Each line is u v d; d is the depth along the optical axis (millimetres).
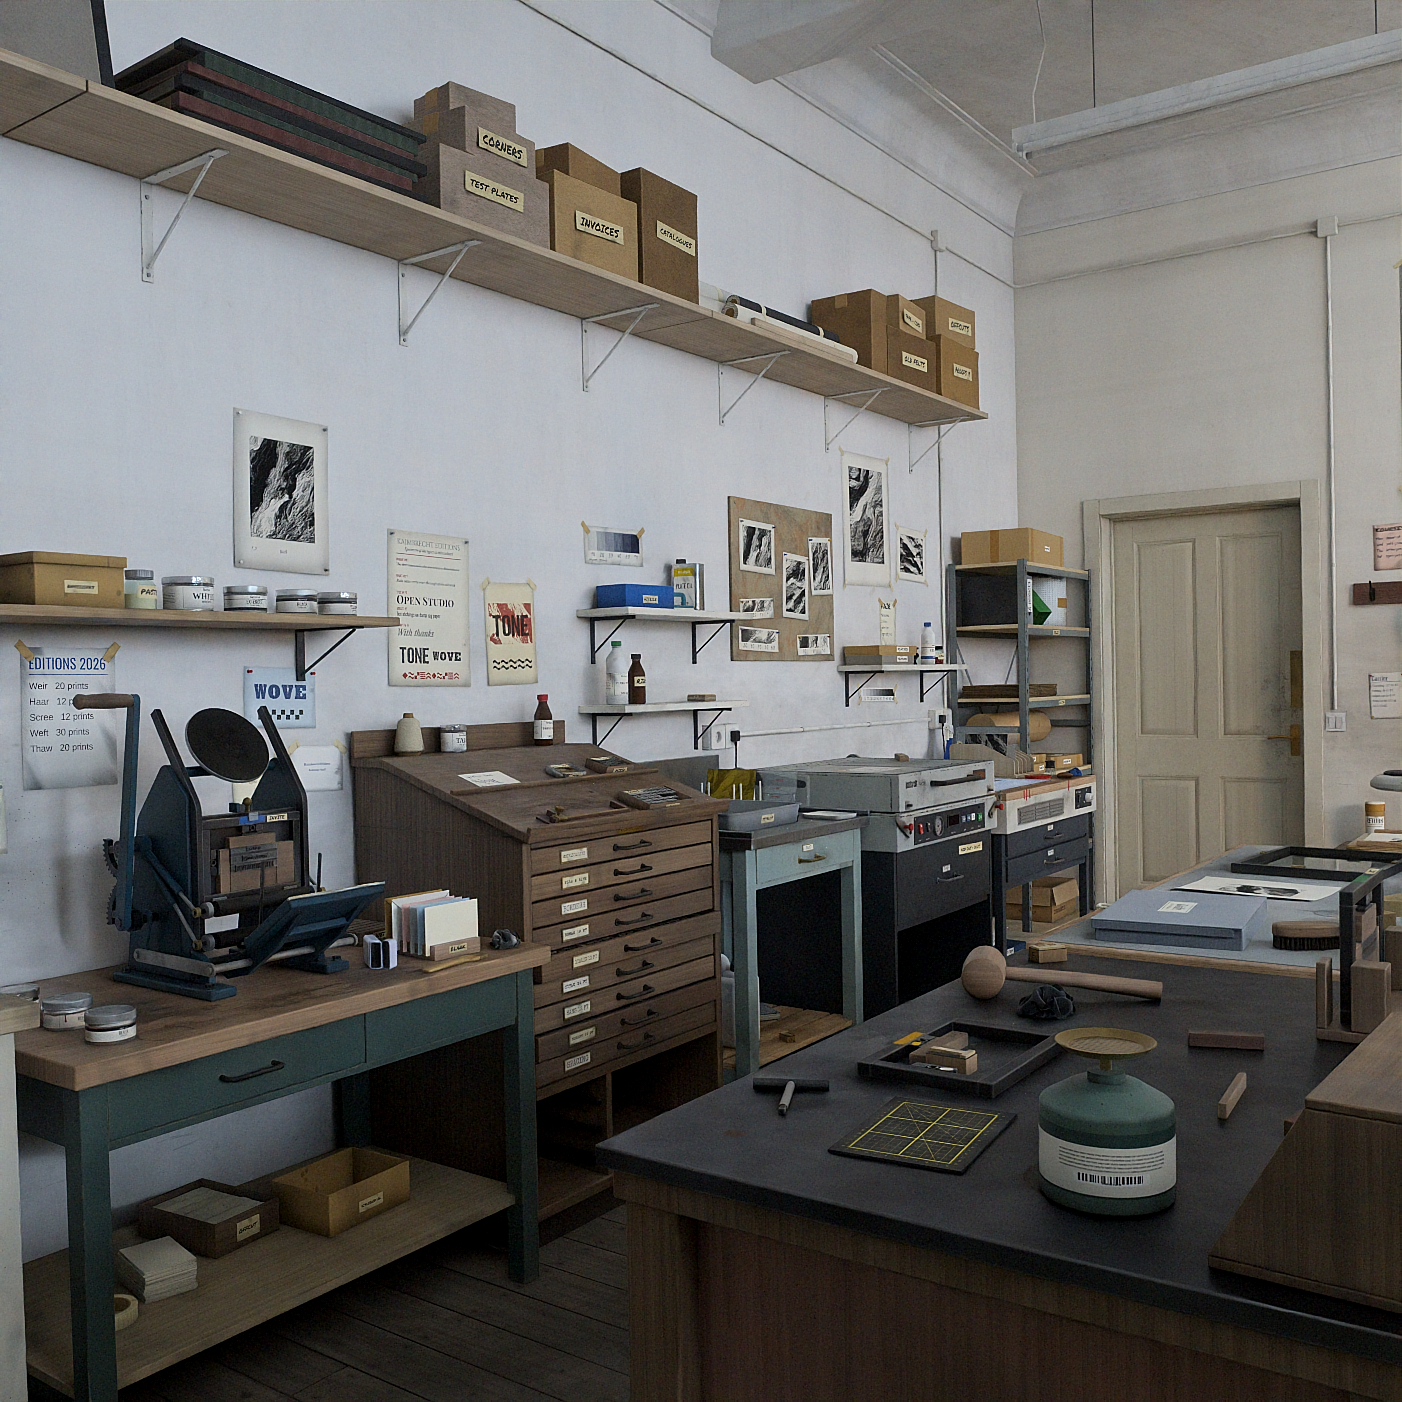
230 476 3152
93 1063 2128
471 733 3746
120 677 2921
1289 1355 947
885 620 5843
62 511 2815
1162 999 1838
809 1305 1230
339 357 3417
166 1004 2513
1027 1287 1062
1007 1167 1223
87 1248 2151
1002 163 6554
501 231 3478
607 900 3345
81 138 2730
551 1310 2867
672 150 4593
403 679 3581
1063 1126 1124
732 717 4871
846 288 5586
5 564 2576
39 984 2702
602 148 4284
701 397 4724
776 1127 1347
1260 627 6535
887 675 5861
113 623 2822
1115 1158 1101
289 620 2974
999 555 6243
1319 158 6148
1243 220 6378
